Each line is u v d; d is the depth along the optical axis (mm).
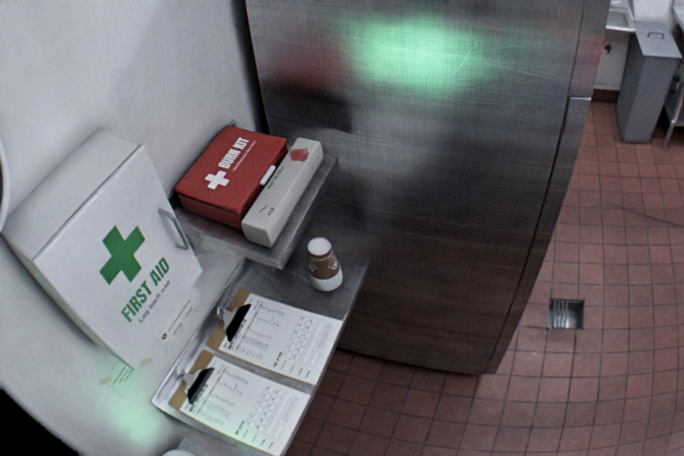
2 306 407
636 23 3200
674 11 3083
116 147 670
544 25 897
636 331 1730
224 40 1107
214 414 740
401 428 1428
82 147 660
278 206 870
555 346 1768
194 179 918
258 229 819
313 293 1145
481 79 984
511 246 1170
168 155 909
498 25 925
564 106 954
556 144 997
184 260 769
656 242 2254
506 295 1274
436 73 1009
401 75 1036
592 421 1294
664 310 1798
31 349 429
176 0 921
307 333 1015
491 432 1362
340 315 1078
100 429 488
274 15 1069
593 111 3512
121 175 624
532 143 1013
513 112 994
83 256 519
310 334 1012
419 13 963
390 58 1026
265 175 950
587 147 3137
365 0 986
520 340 1838
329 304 1112
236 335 987
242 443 671
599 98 3611
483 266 1235
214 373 862
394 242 1287
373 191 1214
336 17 1023
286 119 1193
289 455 1252
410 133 1095
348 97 1103
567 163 1014
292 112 1176
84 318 488
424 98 1043
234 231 874
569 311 2052
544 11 886
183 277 760
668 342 1597
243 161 979
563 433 1273
